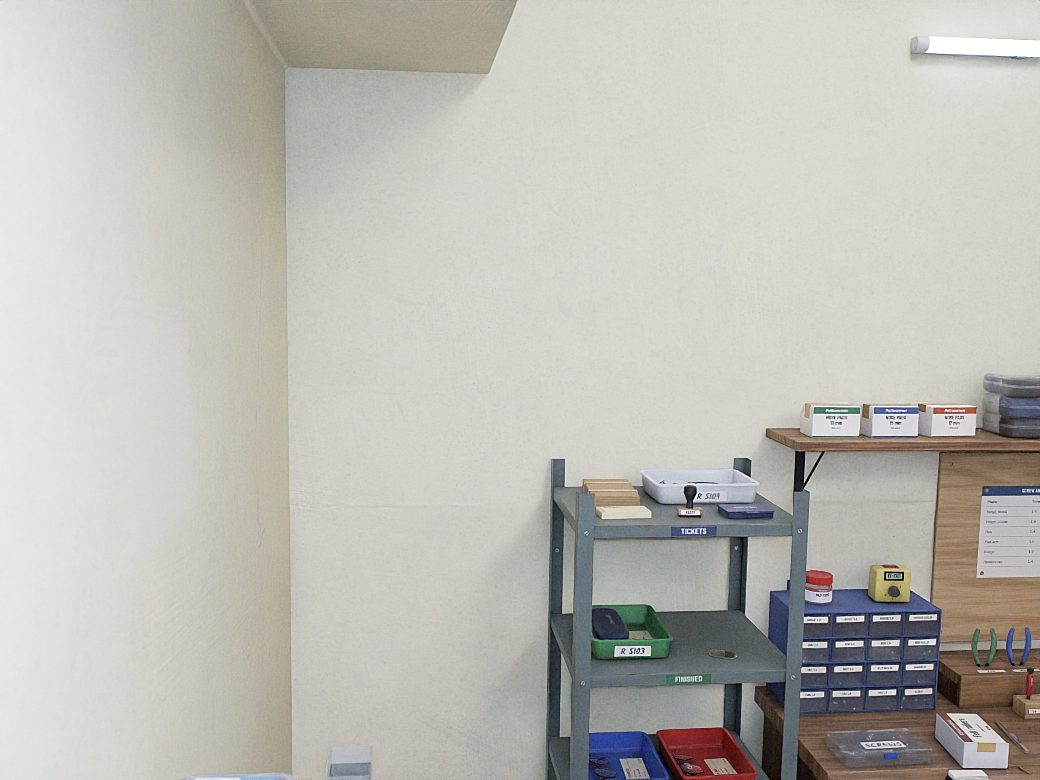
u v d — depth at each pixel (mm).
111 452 859
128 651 912
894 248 2214
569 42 2094
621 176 2136
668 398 2201
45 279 702
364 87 2063
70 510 755
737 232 2175
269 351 1830
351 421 2137
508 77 2090
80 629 779
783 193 2176
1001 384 2177
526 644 2231
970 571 2304
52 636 717
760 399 2222
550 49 2092
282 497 2024
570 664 1936
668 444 2213
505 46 2082
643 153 2135
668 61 2119
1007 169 2220
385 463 2154
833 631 2171
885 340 2236
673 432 2211
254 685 1661
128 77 908
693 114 2137
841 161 2181
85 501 790
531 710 2250
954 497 2280
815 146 2171
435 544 2185
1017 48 2154
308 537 2155
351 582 2176
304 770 2212
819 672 2142
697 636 2090
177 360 1103
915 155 2196
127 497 908
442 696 2225
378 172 2085
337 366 2121
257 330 1685
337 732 2210
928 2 2161
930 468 2281
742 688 2295
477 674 2228
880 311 2227
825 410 2092
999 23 2182
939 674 2272
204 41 1244
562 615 2208
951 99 2190
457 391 2152
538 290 2146
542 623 2230
